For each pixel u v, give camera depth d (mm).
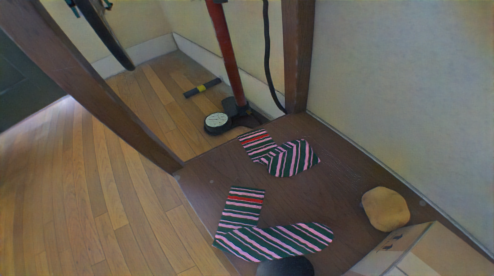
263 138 407
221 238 279
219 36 422
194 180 360
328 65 338
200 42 823
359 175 334
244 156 385
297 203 314
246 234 284
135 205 517
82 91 174
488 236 223
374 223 244
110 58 997
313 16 252
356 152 365
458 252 149
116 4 793
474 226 243
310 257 255
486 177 198
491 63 134
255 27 430
